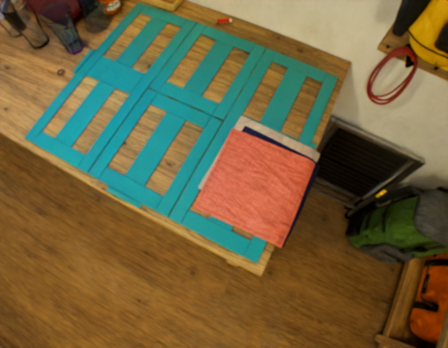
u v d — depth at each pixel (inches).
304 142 28.57
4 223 60.41
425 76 29.21
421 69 28.76
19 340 52.19
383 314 53.87
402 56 27.64
